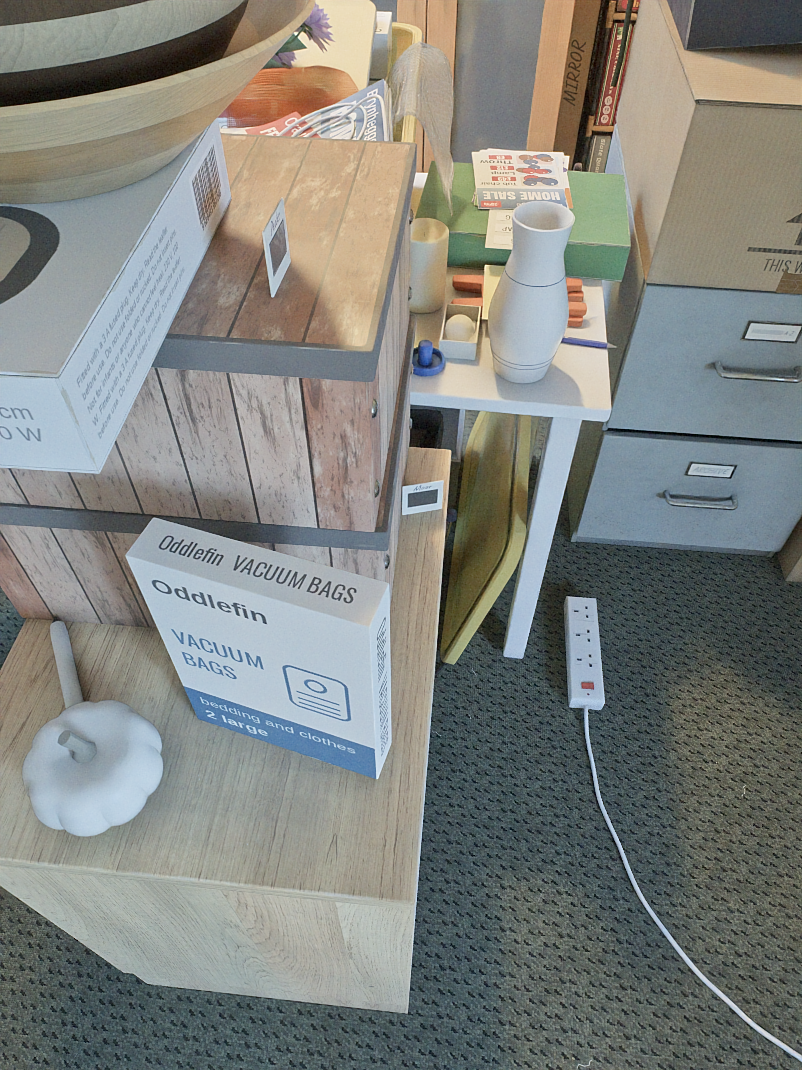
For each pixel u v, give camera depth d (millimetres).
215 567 535
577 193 1260
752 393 1386
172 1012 1163
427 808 1372
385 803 689
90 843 663
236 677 635
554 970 1205
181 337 508
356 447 573
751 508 1613
